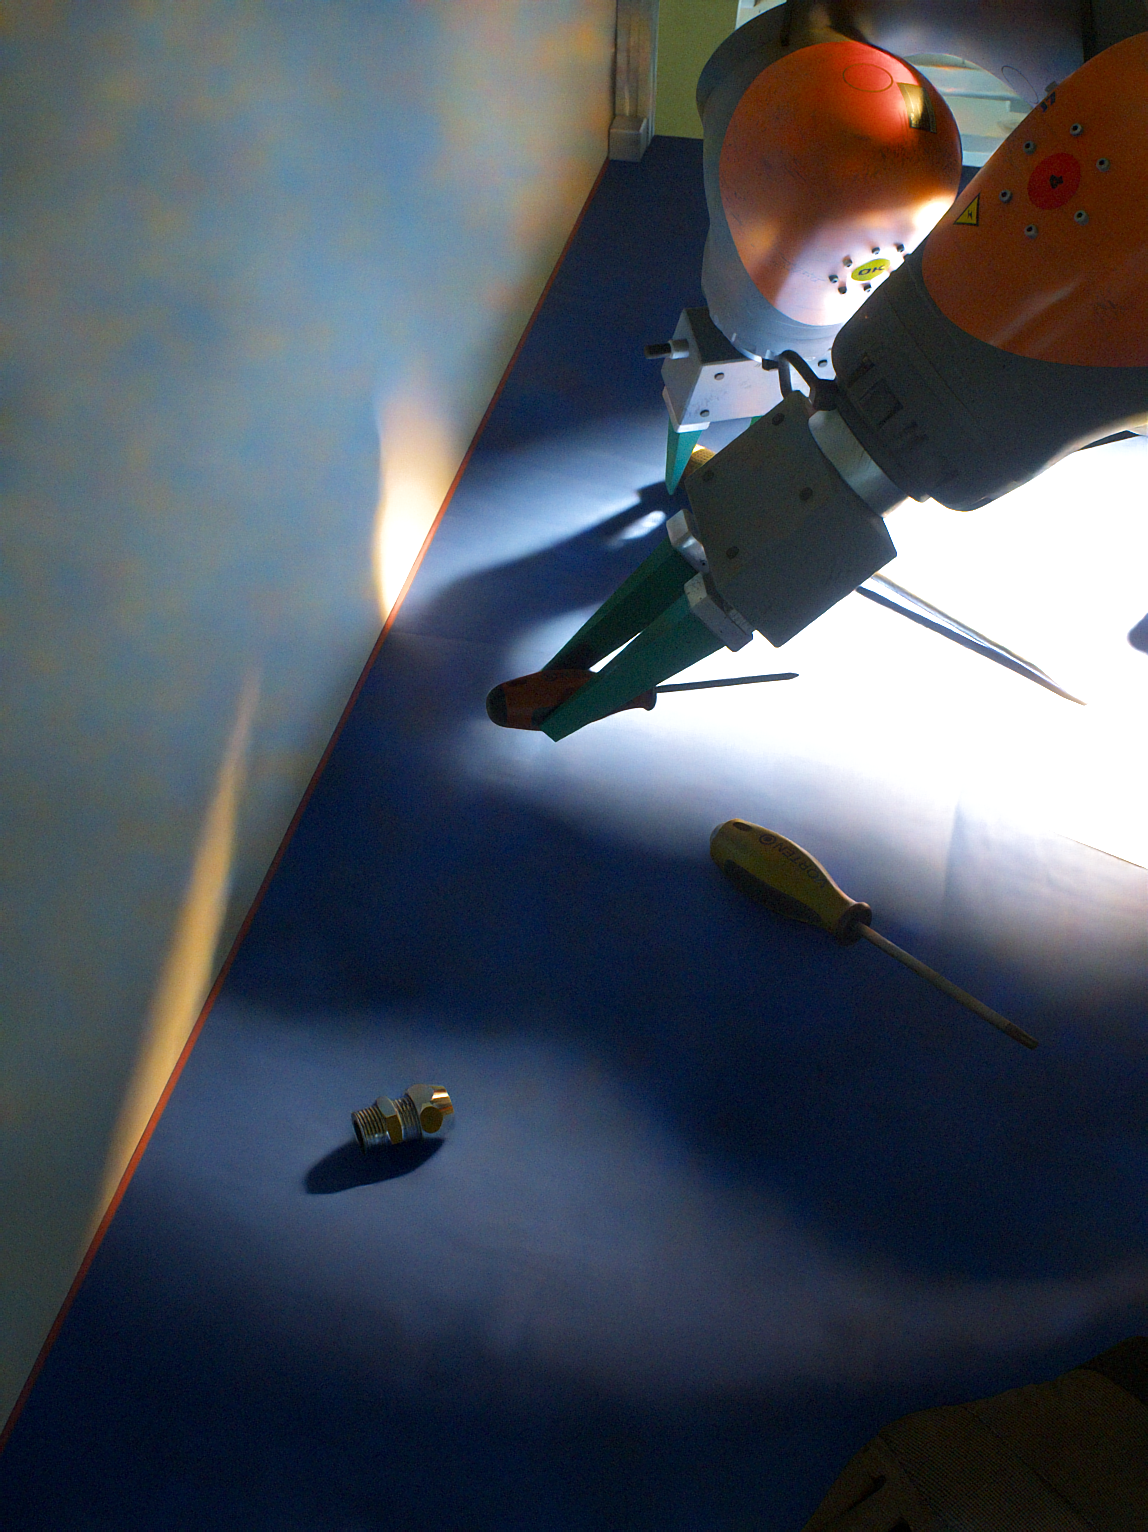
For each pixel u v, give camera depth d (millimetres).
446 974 1378
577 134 2051
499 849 1461
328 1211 1243
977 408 1069
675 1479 1123
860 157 1395
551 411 1853
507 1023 1348
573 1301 1201
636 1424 1146
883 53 1446
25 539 1026
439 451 1722
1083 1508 1076
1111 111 1034
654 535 1724
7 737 1035
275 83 1266
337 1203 1247
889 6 1478
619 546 1713
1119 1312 1201
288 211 1315
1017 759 1535
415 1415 1148
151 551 1177
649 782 1512
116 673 1153
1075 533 1735
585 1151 1277
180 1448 1132
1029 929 1414
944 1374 1171
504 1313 1195
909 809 1496
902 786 1513
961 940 1406
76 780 1120
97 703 1133
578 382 1887
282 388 1346
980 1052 1337
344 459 1487
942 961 1392
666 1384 1164
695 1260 1222
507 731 1549
